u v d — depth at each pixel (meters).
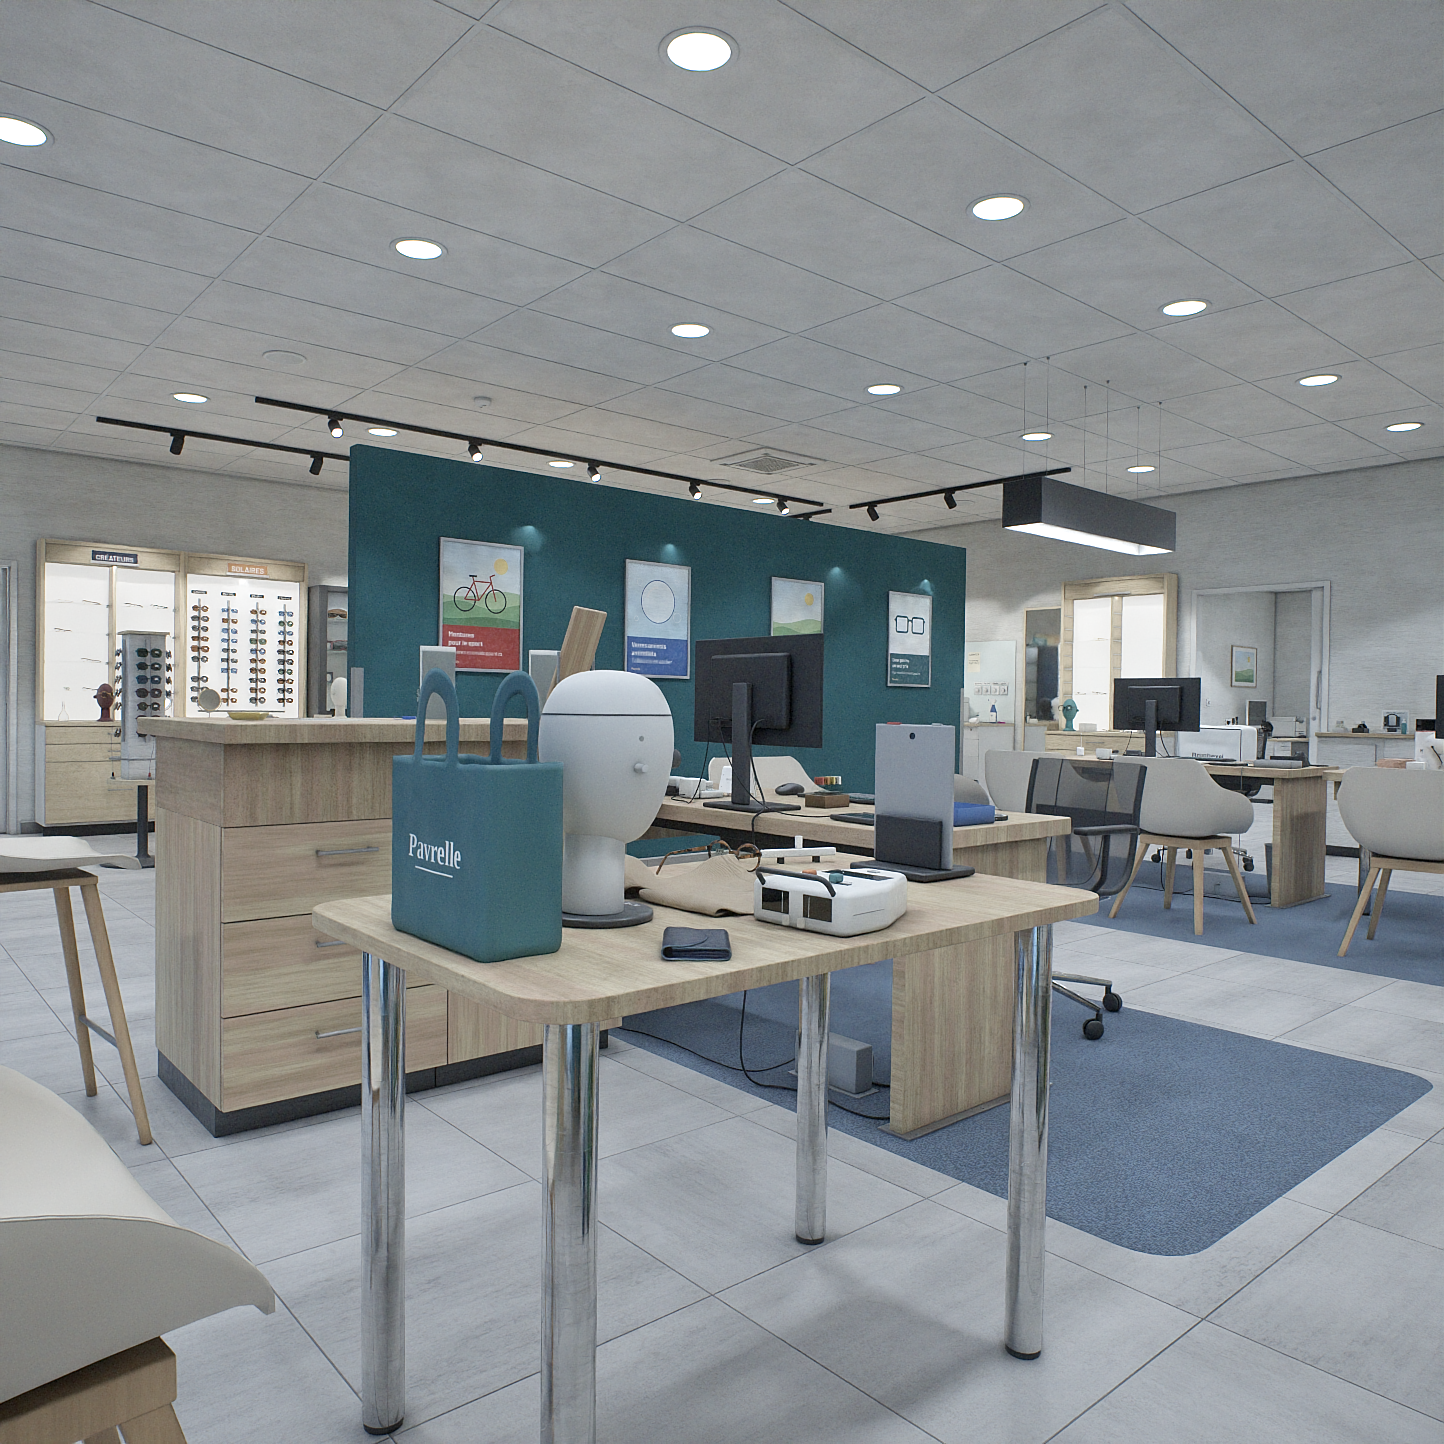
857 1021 3.557
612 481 9.022
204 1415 1.533
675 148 3.584
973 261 4.462
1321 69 3.057
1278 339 5.315
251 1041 2.505
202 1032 2.587
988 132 3.444
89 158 3.668
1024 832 2.815
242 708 8.996
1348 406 6.447
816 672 2.911
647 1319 1.805
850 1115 2.732
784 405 6.666
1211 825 5.064
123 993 3.742
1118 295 4.796
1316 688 8.328
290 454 8.153
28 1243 0.786
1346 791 4.582
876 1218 2.178
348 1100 2.731
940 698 8.454
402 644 5.564
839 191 3.864
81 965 4.120
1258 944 4.799
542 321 5.246
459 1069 2.932
